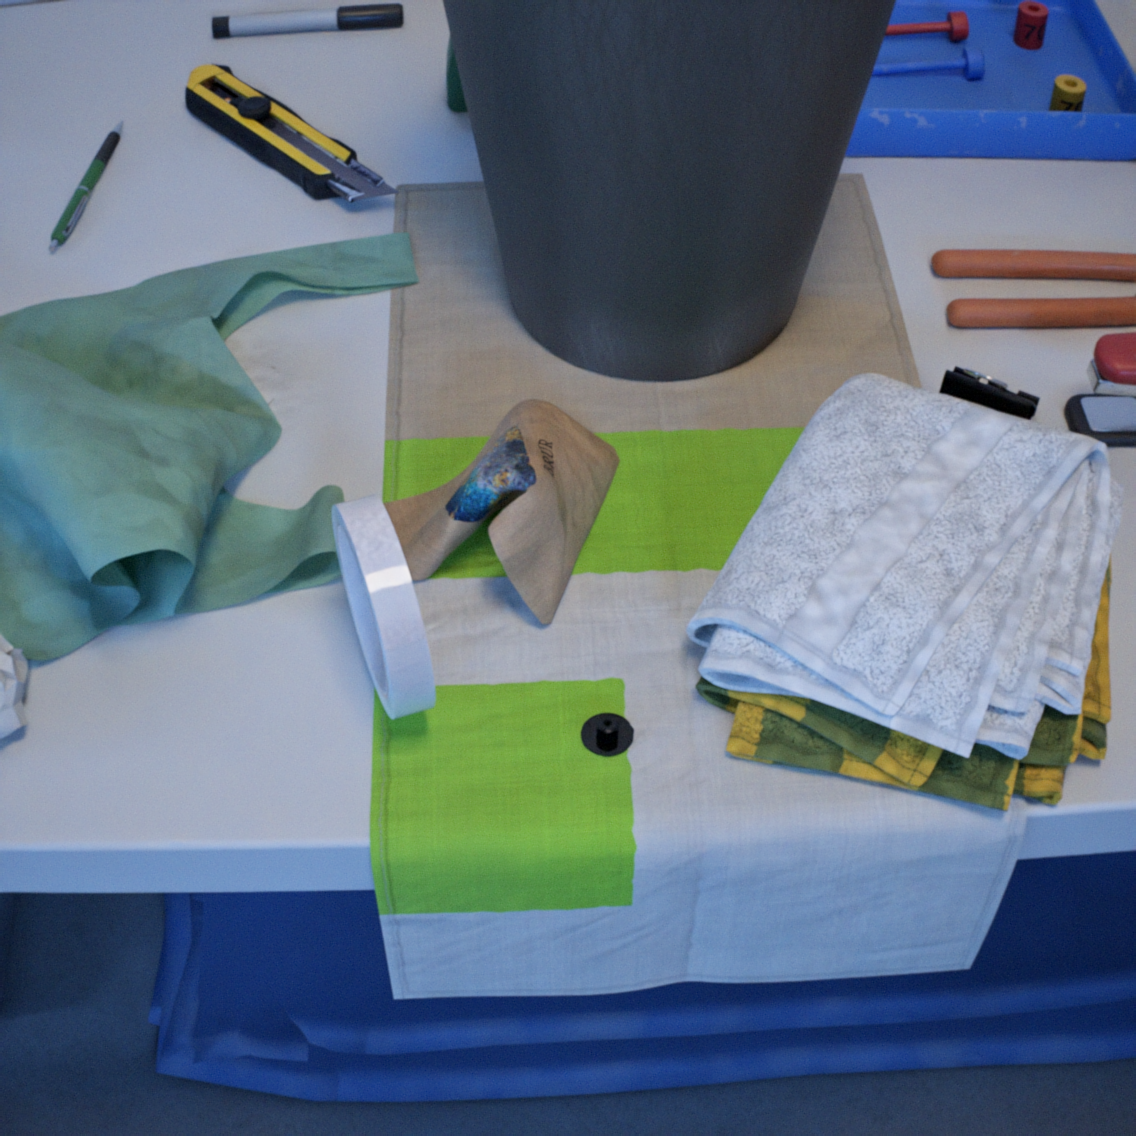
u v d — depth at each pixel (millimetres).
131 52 1202
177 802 781
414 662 748
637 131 818
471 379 961
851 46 794
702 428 934
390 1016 1414
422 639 745
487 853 768
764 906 808
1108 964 1429
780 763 787
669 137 817
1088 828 784
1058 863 1498
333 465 920
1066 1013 1401
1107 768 785
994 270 1010
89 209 1076
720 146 820
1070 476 820
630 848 768
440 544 846
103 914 1483
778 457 919
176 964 1441
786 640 770
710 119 806
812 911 814
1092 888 1480
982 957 1439
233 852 770
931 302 1004
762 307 932
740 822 769
